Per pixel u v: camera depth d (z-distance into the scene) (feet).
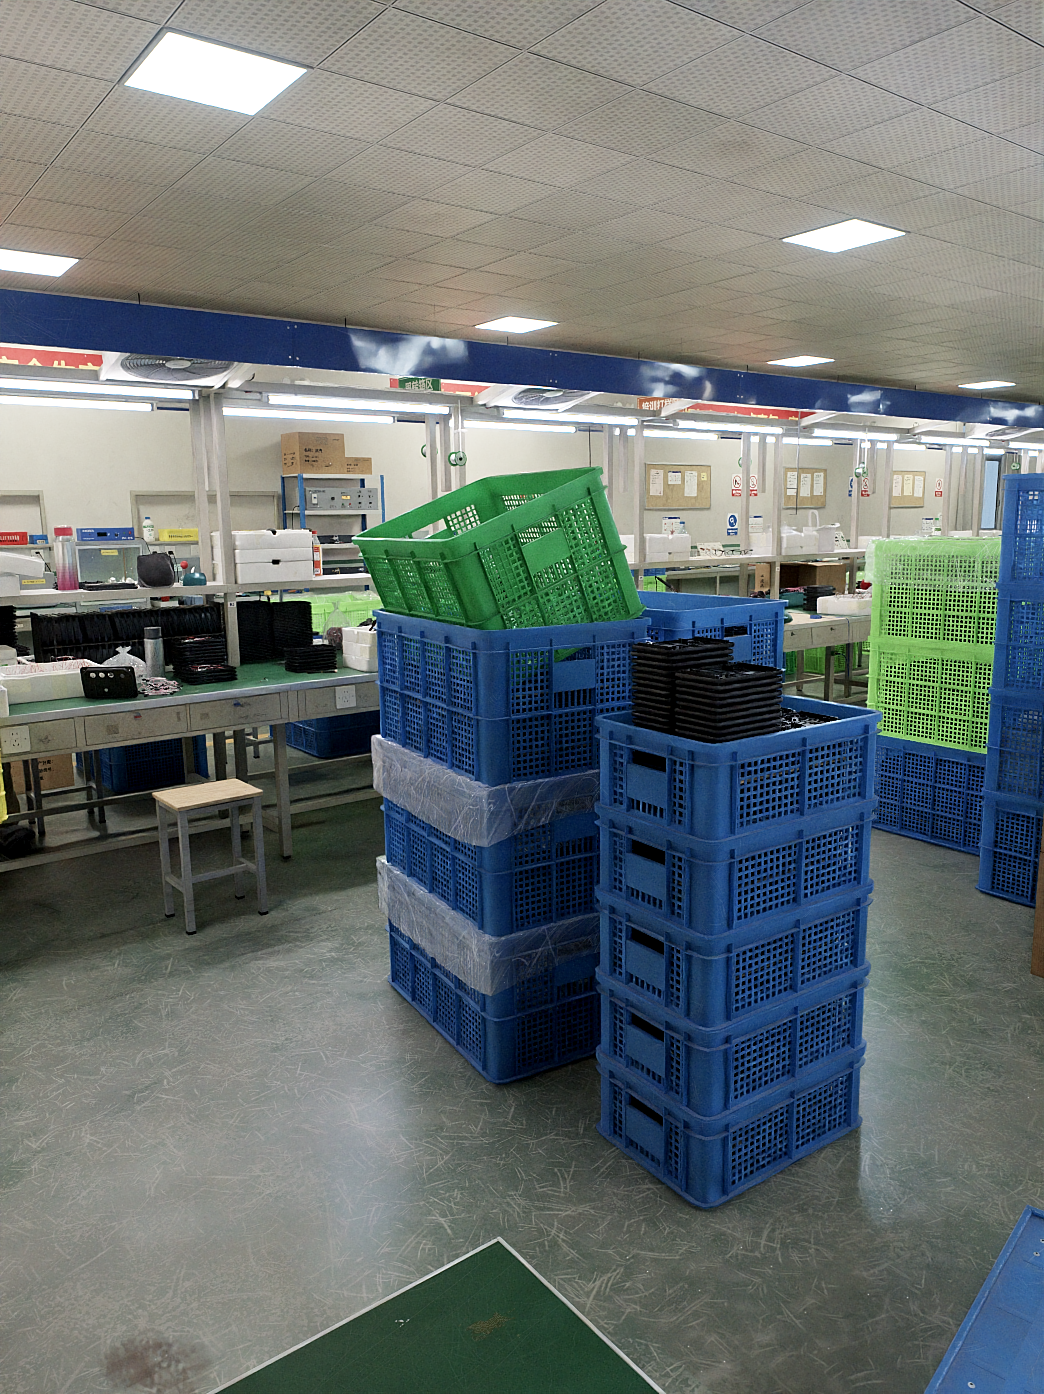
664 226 20.705
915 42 12.756
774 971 6.865
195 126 15.120
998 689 11.462
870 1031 8.801
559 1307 2.594
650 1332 5.590
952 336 34.191
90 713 11.252
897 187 18.449
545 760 7.798
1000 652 11.429
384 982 9.875
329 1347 2.480
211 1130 7.511
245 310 28.275
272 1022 9.119
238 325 11.443
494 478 9.305
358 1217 6.548
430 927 8.768
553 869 7.969
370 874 12.898
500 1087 8.021
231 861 13.474
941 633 13.240
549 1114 7.648
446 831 8.362
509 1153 7.185
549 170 17.267
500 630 7.391
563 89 14.011
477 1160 7.112
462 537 7.271
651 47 12.797
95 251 21.943
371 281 25.076
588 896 8.202
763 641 9.434
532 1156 7.147
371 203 18.915
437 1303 2.614
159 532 27.797
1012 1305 5.210
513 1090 7.976
